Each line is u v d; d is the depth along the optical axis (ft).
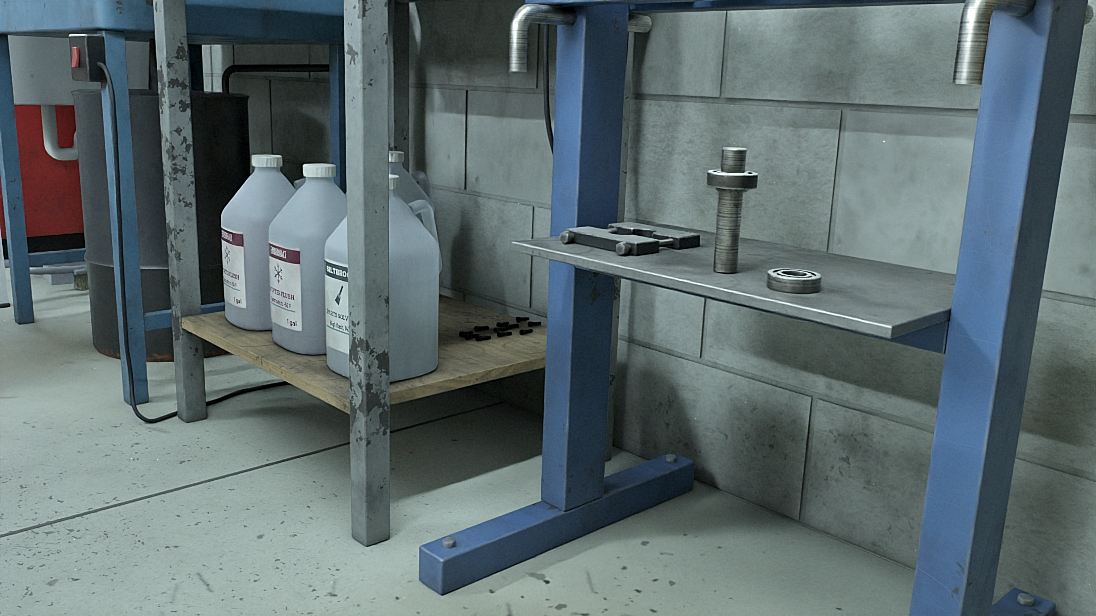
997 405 2.823
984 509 2.918
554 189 4.049
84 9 5.432
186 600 3.770
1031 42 2.587
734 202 3.190
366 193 3.880
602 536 4.420
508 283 5.997
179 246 5.393
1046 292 3.651
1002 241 2.714
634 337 5.258
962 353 2.842
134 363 5.849
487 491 4.856
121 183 5.590
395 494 4.784
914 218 3.984
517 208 5.838
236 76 8.391
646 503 4.698
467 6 5.929
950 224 3.876
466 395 6.297
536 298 5.818
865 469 4.314
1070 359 3.608
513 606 3.807
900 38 3.929
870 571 4.184
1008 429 2.927
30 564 3.997
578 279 4.053
